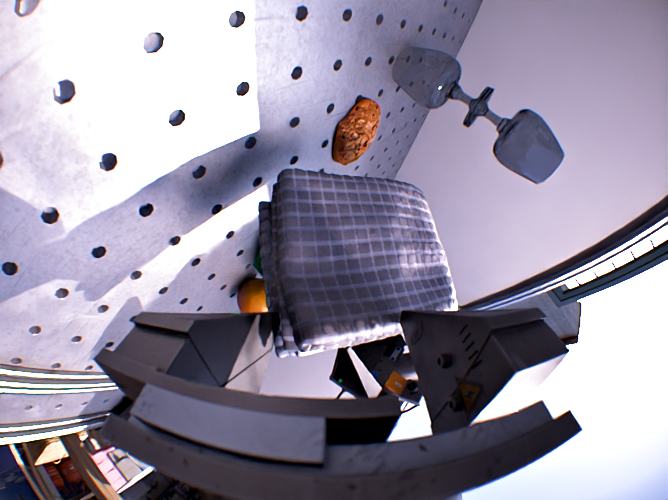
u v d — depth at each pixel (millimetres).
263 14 81
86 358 123
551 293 800
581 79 156
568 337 803
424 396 88
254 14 78
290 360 692
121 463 573
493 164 420
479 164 448
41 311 65
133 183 101
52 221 60
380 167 488
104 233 100
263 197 237
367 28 141
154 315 53
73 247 80
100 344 137
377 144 375
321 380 678
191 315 66
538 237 427
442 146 490
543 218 391
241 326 84
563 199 325
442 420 67
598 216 267
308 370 687
